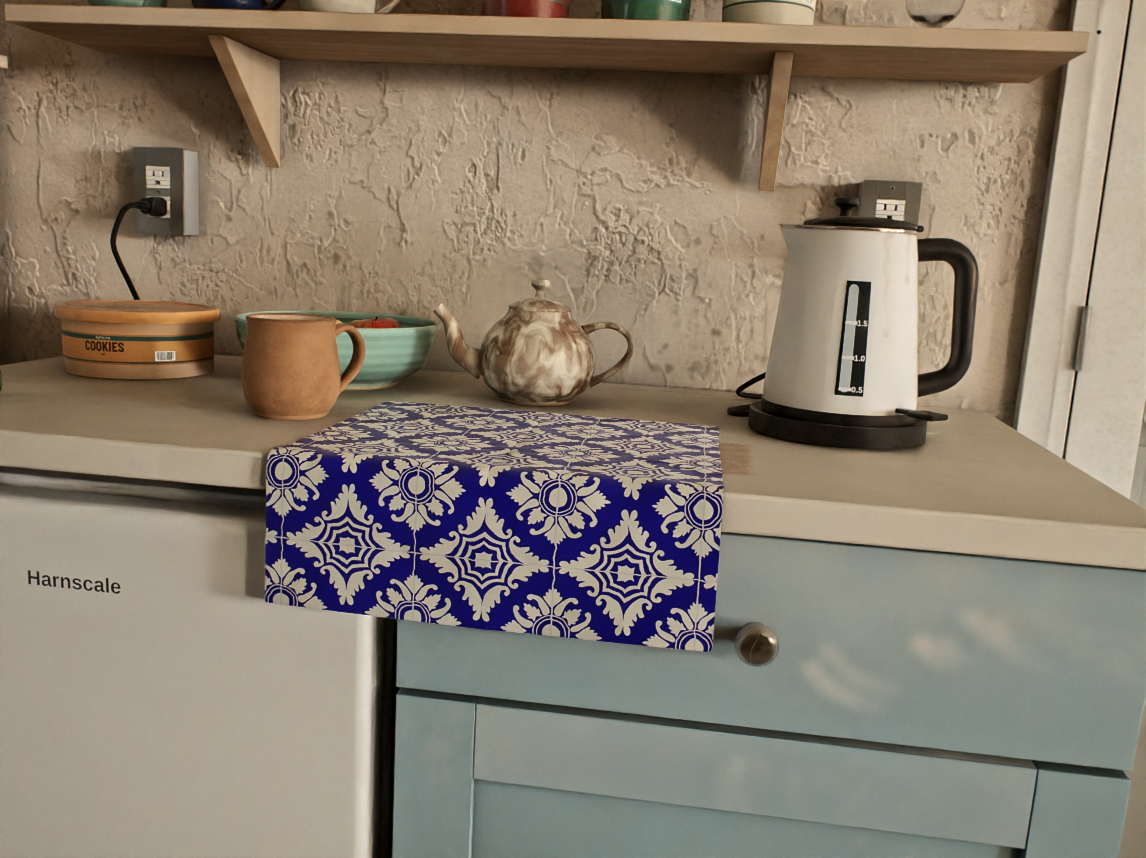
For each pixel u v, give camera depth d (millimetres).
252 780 895
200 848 915
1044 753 789
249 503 917
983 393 1301
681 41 1077
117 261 1282
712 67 1220
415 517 805
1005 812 802
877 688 799
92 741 911
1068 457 1280
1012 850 815
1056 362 1261
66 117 1410
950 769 802
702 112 1288
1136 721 774
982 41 1032
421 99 1336
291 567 829
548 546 794
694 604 785
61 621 894
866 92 1256
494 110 1325
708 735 826
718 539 773
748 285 1319
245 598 864
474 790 874
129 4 1207
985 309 1282
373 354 1123
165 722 897
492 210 1349
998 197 1256
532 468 806
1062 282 1244
